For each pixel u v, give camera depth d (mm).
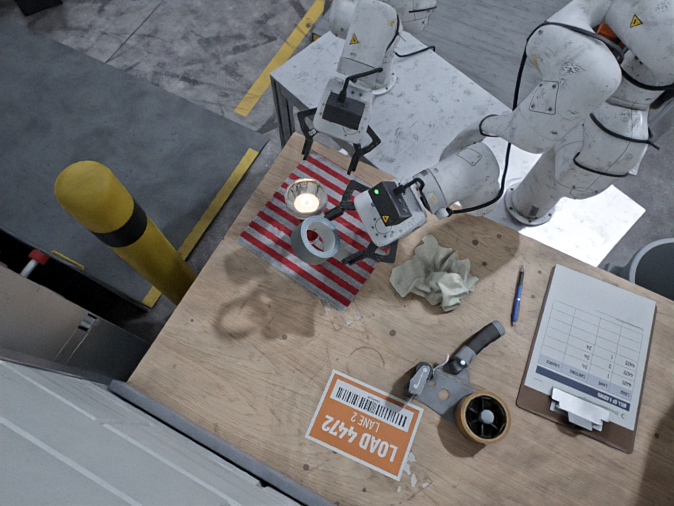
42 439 412
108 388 857
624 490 864
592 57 632
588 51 635
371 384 926
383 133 1251
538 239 1143
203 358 939
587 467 877
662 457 887
